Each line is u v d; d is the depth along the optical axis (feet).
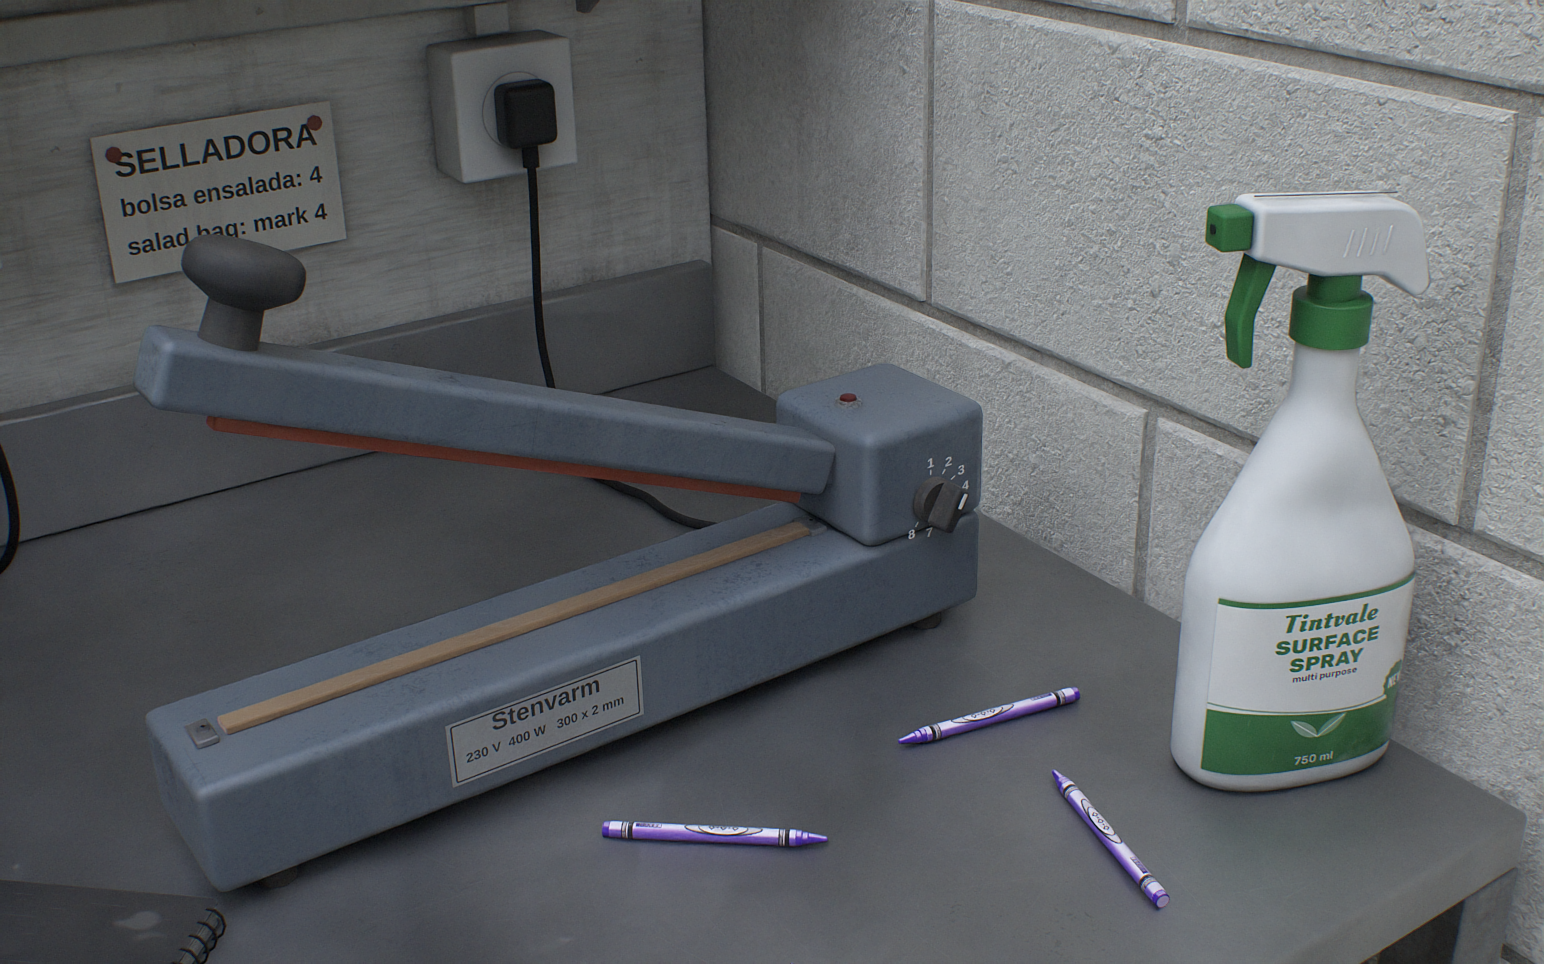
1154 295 2.919
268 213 3.474
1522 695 2.460
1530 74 2.208
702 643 2.634
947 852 2.374
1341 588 2.347
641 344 4.028
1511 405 2.361
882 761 2.586
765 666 2.730
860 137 3.543
